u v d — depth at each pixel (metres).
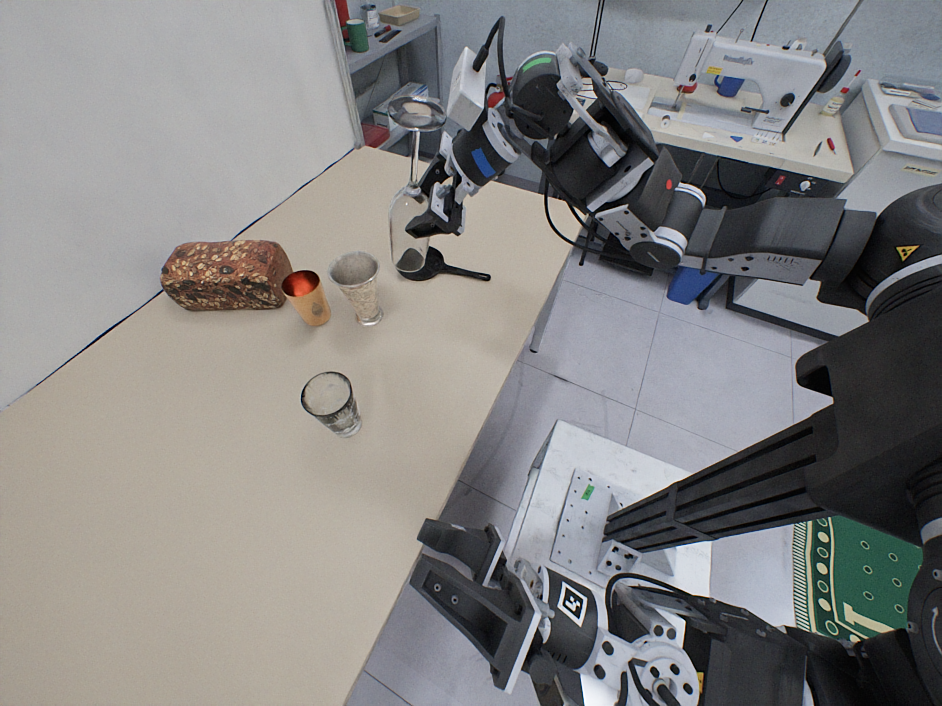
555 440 0.931
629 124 0.318
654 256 0.424
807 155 1.210
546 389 1.547
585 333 1.721
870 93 1.283
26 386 0.705
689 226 0.404
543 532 0.808
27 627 0.498
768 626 0.286
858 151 1.228
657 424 1.456
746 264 0.379
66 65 0.597
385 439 0.655
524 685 1.007
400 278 0.893
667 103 1.433
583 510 0.826
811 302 1.545
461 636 1.069
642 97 1.470
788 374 1.594
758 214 0.364
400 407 0.692
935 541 0.198
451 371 0.739
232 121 0.864
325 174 1.164
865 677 0.260
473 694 0.996
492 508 1.272
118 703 0.455
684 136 1.282
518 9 1.688
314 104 1.054
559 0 1.599
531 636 0.208
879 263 0.308
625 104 0.341
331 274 0.700
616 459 0.903
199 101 0.789
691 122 1.343
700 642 0.282
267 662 0.478
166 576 0.533
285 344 0.776
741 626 0.279
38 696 0.458
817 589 1.135
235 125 0.873
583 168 0.360
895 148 1.081
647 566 0.763
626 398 1.523
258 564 0.542
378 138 1.767
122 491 0.602
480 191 1.112
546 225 1.017
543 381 1.569
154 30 0.680
